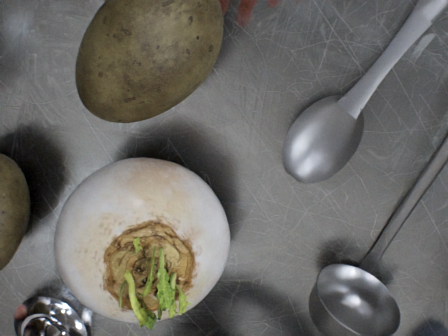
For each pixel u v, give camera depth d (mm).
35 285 512
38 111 470
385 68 412
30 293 515
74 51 453
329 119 432
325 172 435
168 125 456
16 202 439
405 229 447
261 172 454
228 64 437
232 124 448
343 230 455
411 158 433
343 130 432
